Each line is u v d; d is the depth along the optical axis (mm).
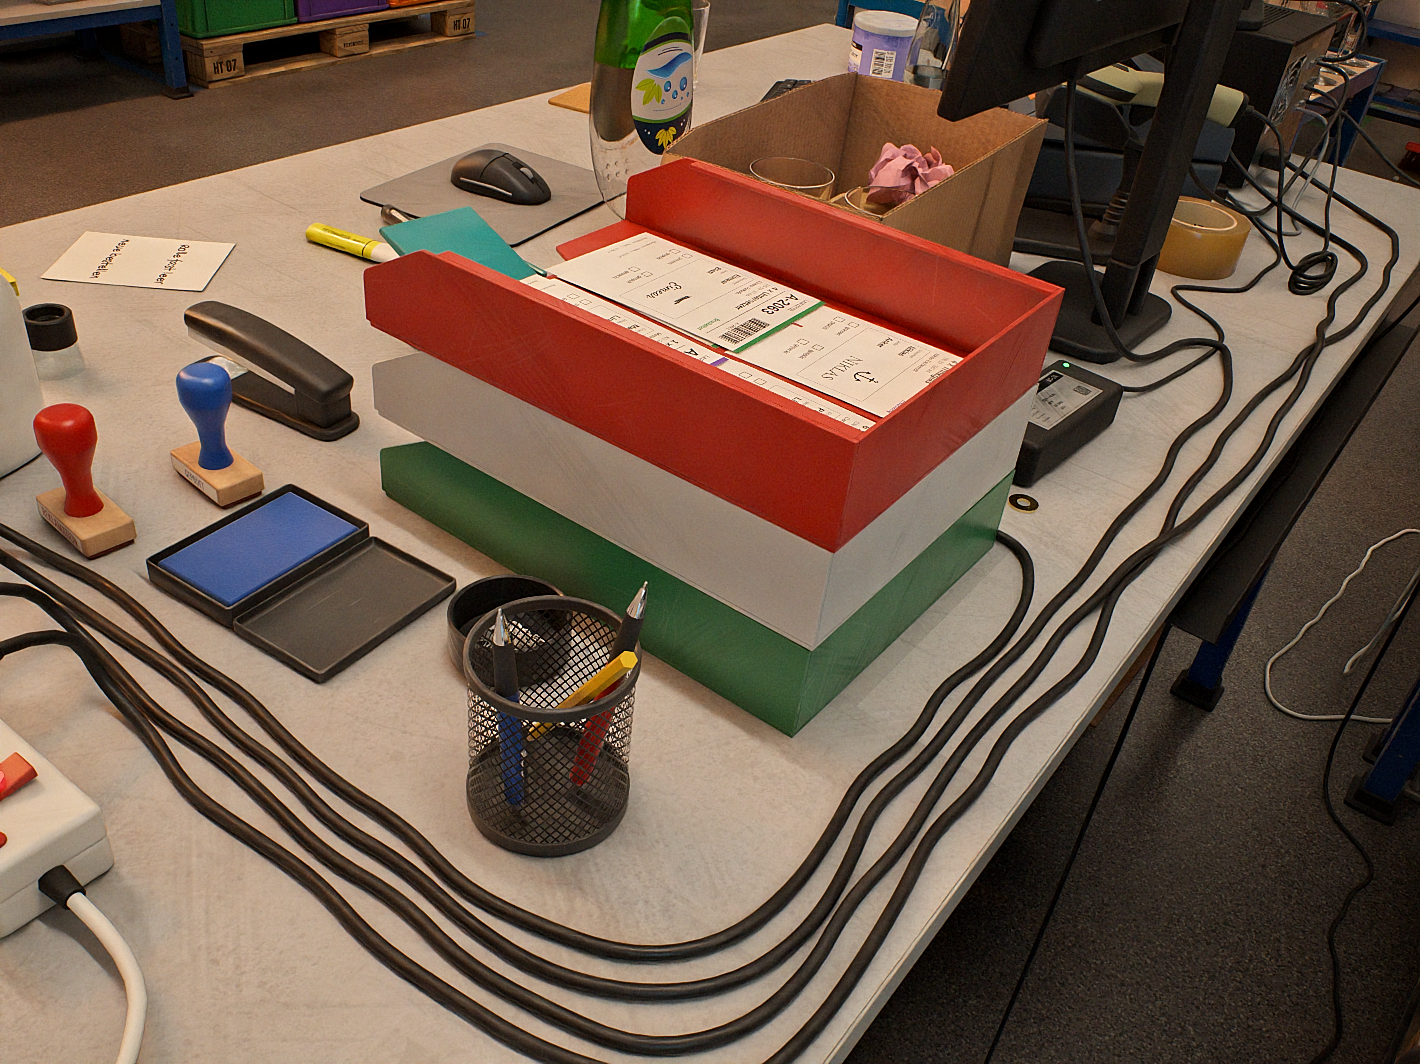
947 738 681
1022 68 924
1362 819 1857
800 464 588
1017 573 824
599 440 666
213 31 3960
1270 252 1377
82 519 737
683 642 696
